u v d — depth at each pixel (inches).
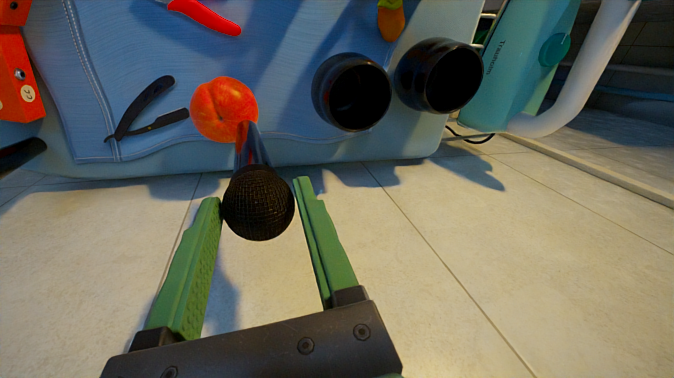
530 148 21.53
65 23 9.97
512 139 23.12
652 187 14.60
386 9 11.20
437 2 11.88
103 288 8.92
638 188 14.80
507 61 12.88
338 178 16.27
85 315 7.99
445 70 13.33
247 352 2.44
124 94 11.99
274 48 11.97
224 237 11.43
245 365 2.33
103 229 11.78
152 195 14.44
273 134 14.52
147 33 10.73
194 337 3.52
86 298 8.54
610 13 9.27
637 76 32.37
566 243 11.04
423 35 12.70
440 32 12.73
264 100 13.33
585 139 24.11
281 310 8.35
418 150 16.95
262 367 2.29
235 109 10.62
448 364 6.84
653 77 30.88
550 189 15.30
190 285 3.88
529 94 13.24
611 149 21.79
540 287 9.00
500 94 13.52
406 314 8.20
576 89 10.80
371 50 12.67
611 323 7.72
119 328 7.66
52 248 10.62
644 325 7.62
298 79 13.01
